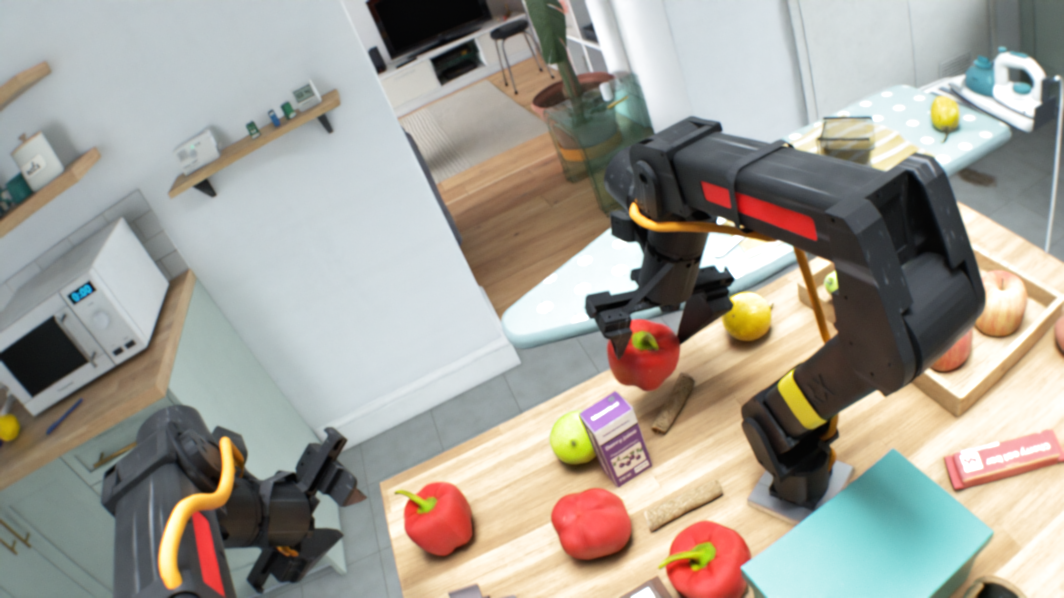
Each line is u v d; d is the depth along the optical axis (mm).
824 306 808
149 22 1461
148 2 1433
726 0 1946
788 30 2066
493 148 4103
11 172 1497
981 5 2258
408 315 2180
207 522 332
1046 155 2214
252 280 1939
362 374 2239
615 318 634
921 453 618
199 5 1490
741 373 808
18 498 1391
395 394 2312
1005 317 646
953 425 625
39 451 1317
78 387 1465
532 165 3717
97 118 1532
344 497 528
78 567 1567
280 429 1986
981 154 1037
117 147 1594
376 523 2025
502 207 3430
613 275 1116
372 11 5148
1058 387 592
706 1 1930
